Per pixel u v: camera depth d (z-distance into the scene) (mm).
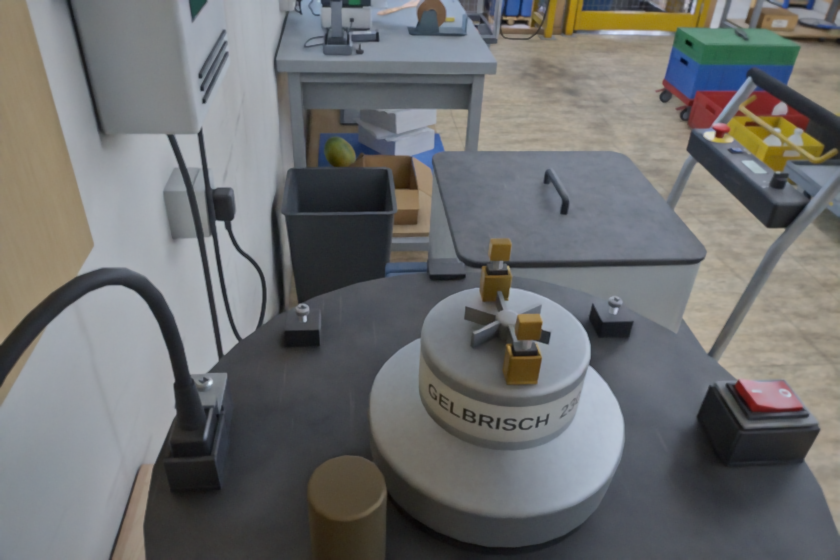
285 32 2301
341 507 269
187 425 318
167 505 324
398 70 2096
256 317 1586
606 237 1292
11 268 409
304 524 319
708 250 2855
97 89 581
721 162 1443
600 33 5866
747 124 3675
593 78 4785
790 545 320
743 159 1425
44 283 453
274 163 2040
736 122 3548
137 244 709
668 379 414
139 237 716
